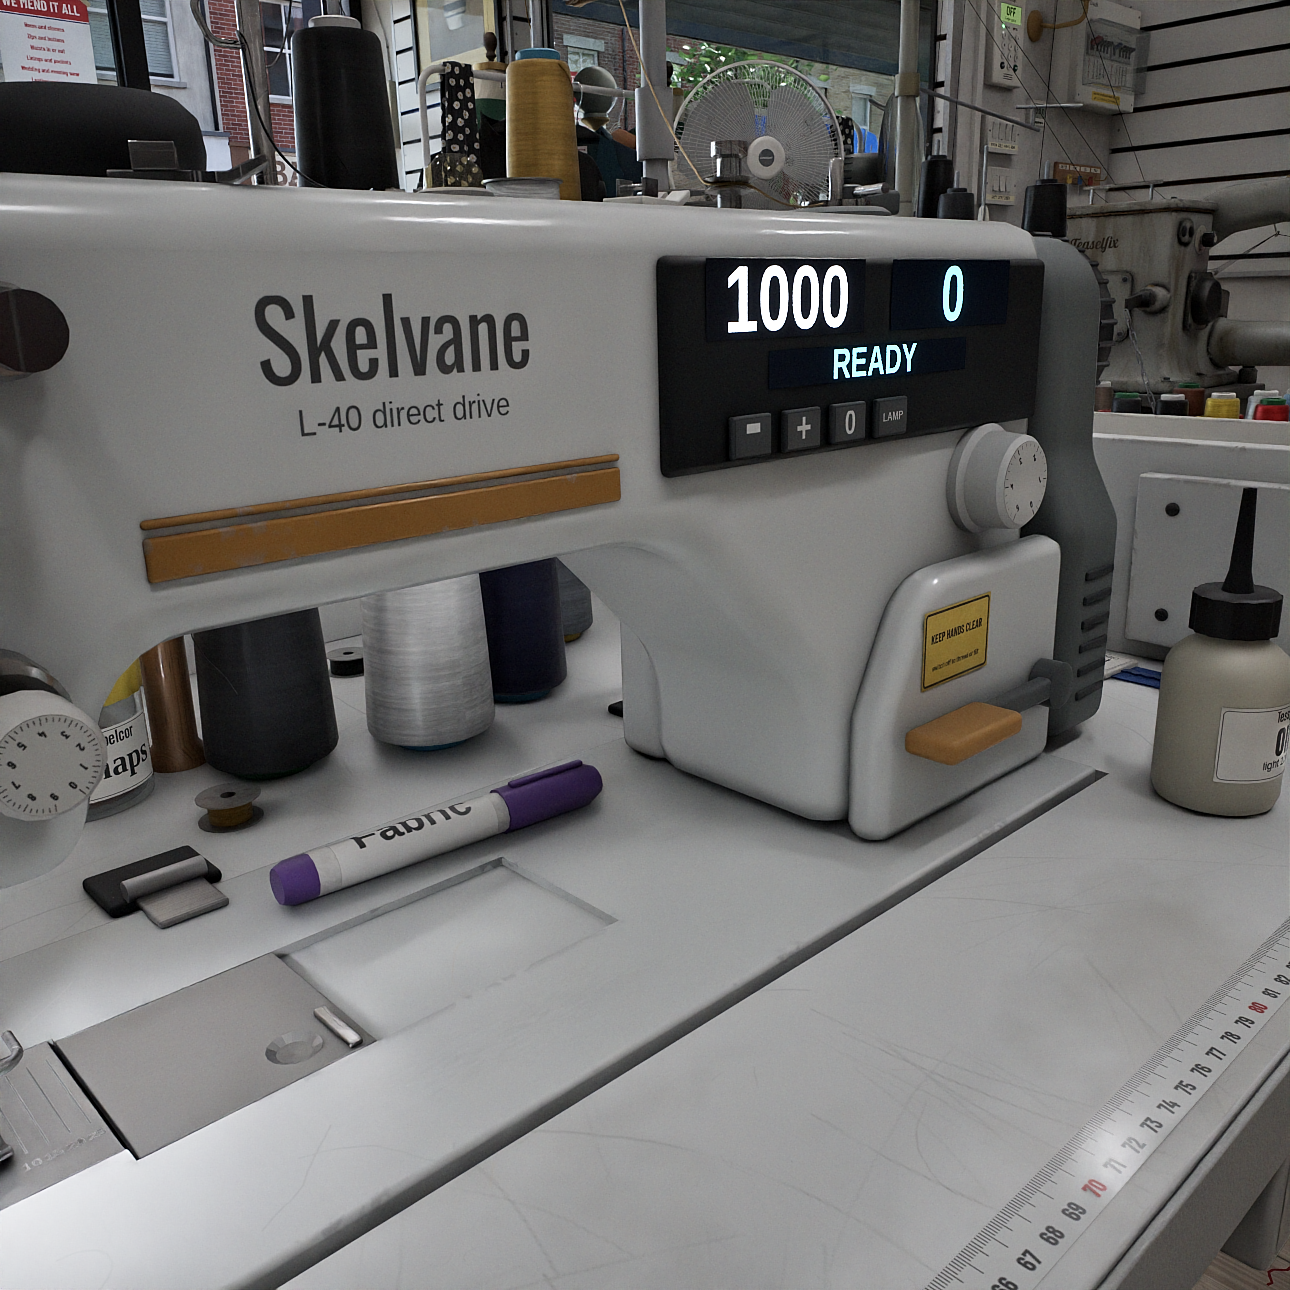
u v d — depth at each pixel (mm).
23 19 3651
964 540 455
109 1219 262
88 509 228
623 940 371
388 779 510
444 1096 300
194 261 233
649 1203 266
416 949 375
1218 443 602
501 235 284
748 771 457
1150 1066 308
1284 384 3064
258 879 417
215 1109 297
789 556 382
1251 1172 302
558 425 305
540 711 590
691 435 334
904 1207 263
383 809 480
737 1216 262
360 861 403
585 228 302
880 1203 265
